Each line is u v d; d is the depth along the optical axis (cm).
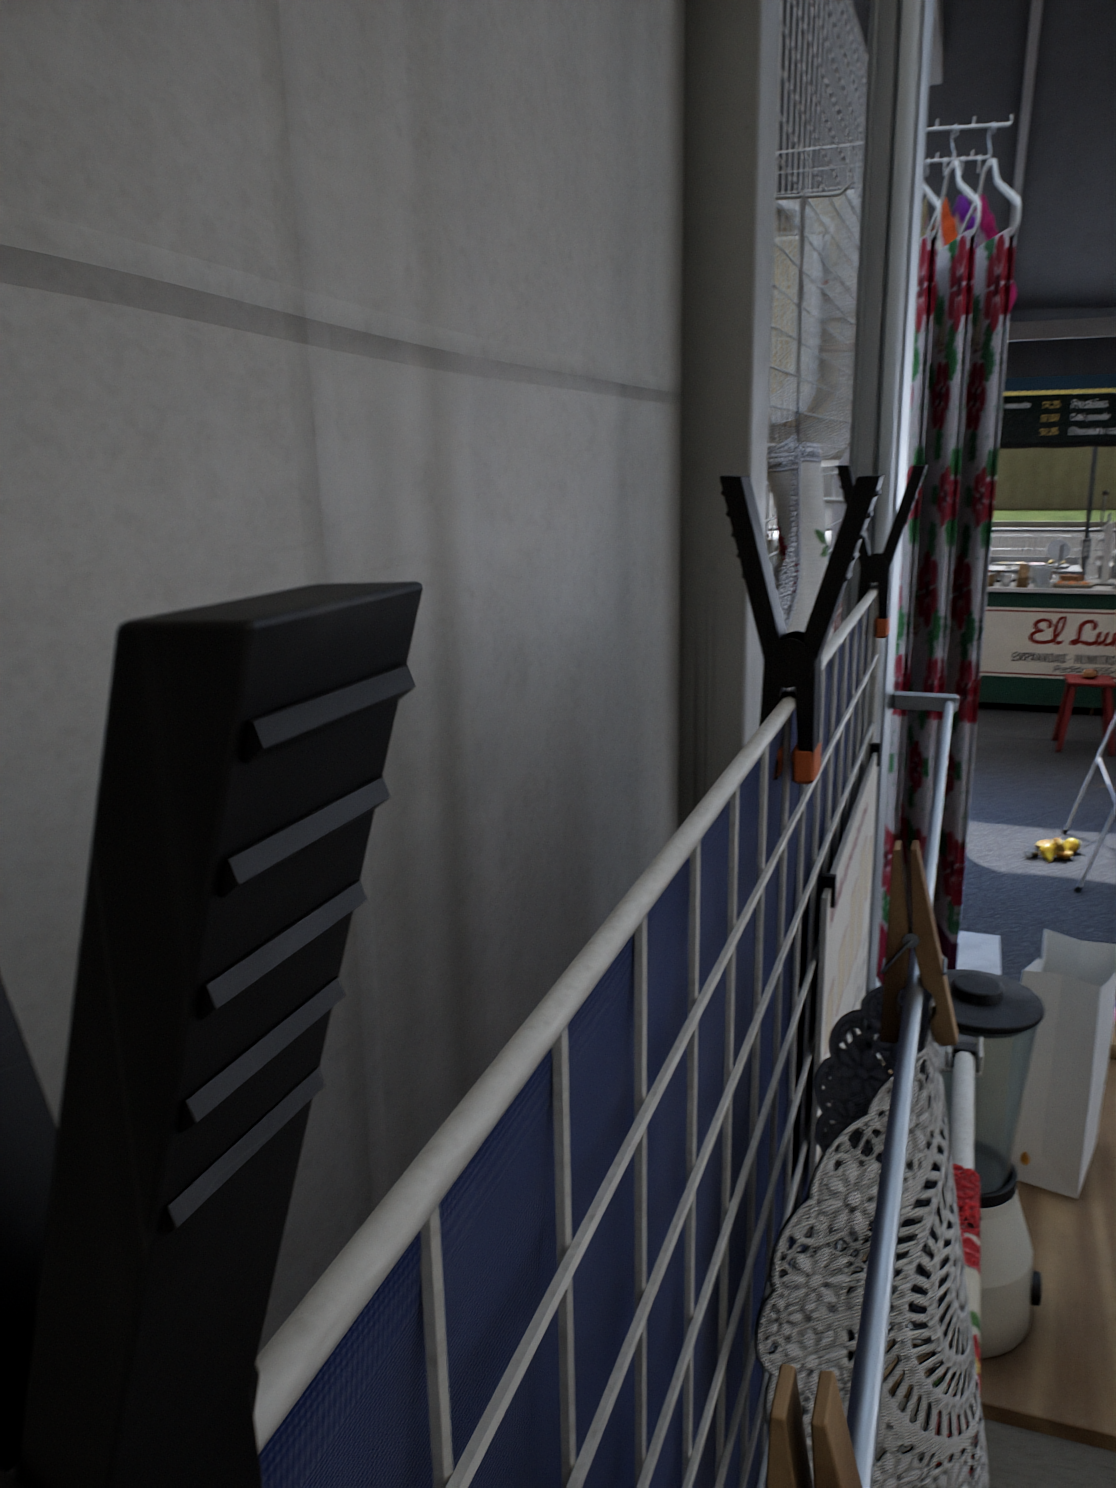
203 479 36.0
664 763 96.0
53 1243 6.7
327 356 42.2
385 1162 51.2
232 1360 8.4
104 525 32.1
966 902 466.8
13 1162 8.6
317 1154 45.5
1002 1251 131.8
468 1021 59.2
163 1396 7.4
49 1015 31.6
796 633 41.8
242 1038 6.6
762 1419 50.0
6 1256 8.4
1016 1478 129.5
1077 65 336.5
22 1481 7.4
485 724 58.6
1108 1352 134.2
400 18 45.5
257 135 37.3
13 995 30.3
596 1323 25.0
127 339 32.4
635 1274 25.8
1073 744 714.2
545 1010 17.9
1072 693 689.4
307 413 41.2
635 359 79.8
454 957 56.9
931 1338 37.7
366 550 45.8
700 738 99.4
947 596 228.8
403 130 46.3
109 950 5.9
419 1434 16.0
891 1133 29.7
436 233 49.7
